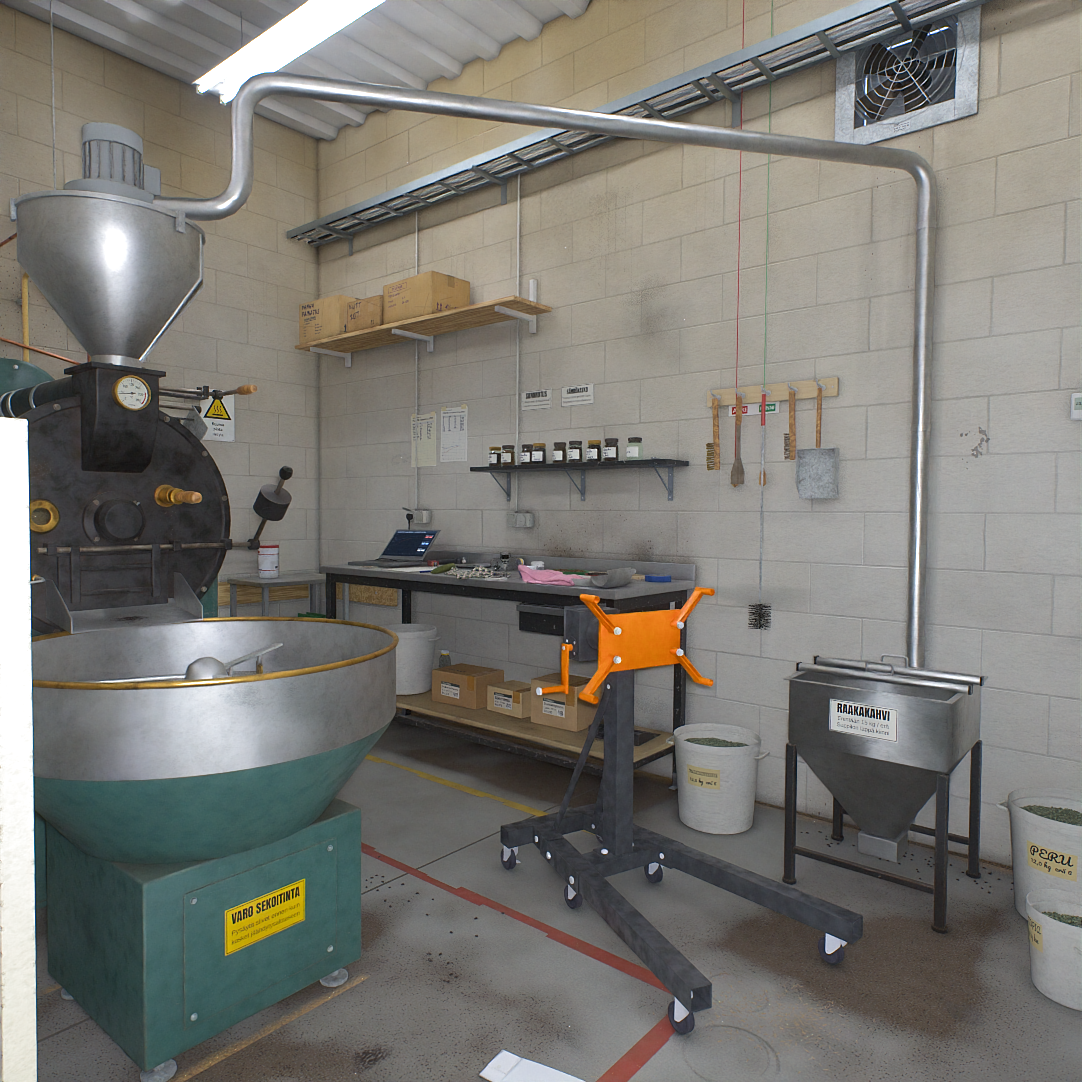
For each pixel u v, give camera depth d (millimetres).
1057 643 2572
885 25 2786
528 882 2529
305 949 1874
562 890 2478
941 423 2777
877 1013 1885
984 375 2688
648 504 3562
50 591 2130
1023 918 2334
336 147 4985
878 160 2677
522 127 3989
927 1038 1797
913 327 2829
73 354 4047
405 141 4563
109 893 1690
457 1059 1715
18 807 932
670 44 3435
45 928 2240
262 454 4875
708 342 3350
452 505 4385
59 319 3993
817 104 3031
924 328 2735
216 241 4611
